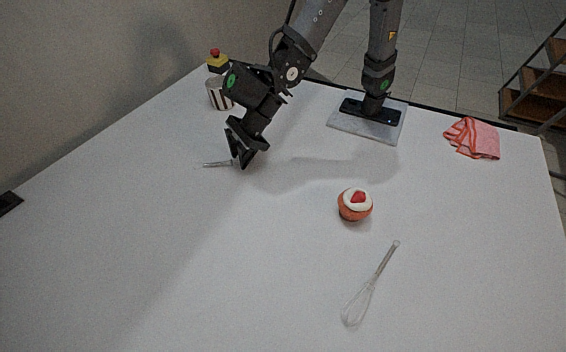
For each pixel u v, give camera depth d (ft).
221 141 2.025
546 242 1.354
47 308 1.229
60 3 2.113
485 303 1.169
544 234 1.385
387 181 1.680
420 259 1.319
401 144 1.918
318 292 1.230
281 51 1.274
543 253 1.315
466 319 1.129
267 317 1.165
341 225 1.472
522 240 1.367
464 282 1.234
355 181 1.691
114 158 1.940
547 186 1.602
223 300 1.222
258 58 5.316
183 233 1.478
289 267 1.318
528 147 1.843
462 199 1.561
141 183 1.755
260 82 1.213
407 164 1.777
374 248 1.370
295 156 1.876
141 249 1.420
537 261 1.288
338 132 2.044
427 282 1.241
